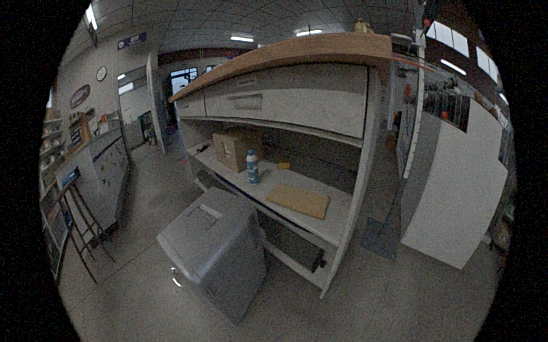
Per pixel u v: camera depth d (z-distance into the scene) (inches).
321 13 123.11
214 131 59.31
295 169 33.24
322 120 12.72
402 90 121.58
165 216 45.65
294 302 25.38
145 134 163.72
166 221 43.61
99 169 28.90
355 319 20.22
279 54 10.33
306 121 13.86
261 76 15.17
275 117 16.20
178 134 164.30
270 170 33.39
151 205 50.56
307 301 25.29
